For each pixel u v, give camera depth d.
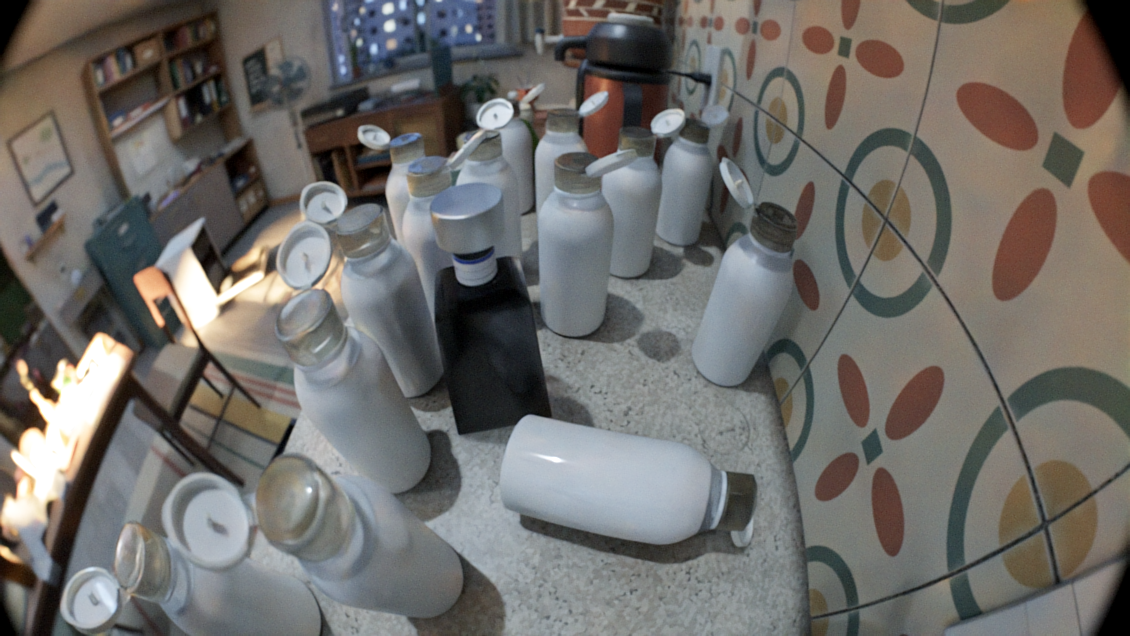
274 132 2.166
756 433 0.283
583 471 0.198
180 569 0.076
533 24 1.617
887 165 0.142
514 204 0.357
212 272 1.625
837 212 0.209
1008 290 0.058
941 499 0.087
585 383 0.324
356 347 0.184
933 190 0.105
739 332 0.270
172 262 1.236
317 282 0.172
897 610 0.086
